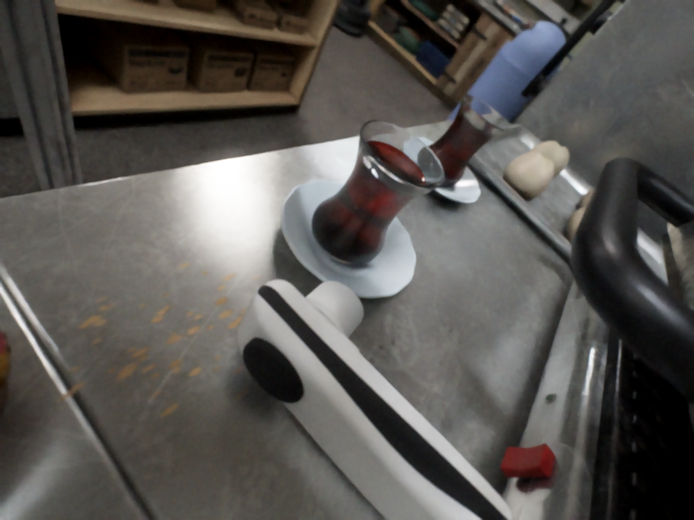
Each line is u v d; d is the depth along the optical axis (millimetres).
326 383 128
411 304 234
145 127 1427
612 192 169
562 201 533
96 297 146
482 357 235
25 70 390
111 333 140
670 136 590
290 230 202
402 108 2973
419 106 3215
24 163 1090
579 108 652
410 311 229
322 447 146
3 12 340
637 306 104
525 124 717
